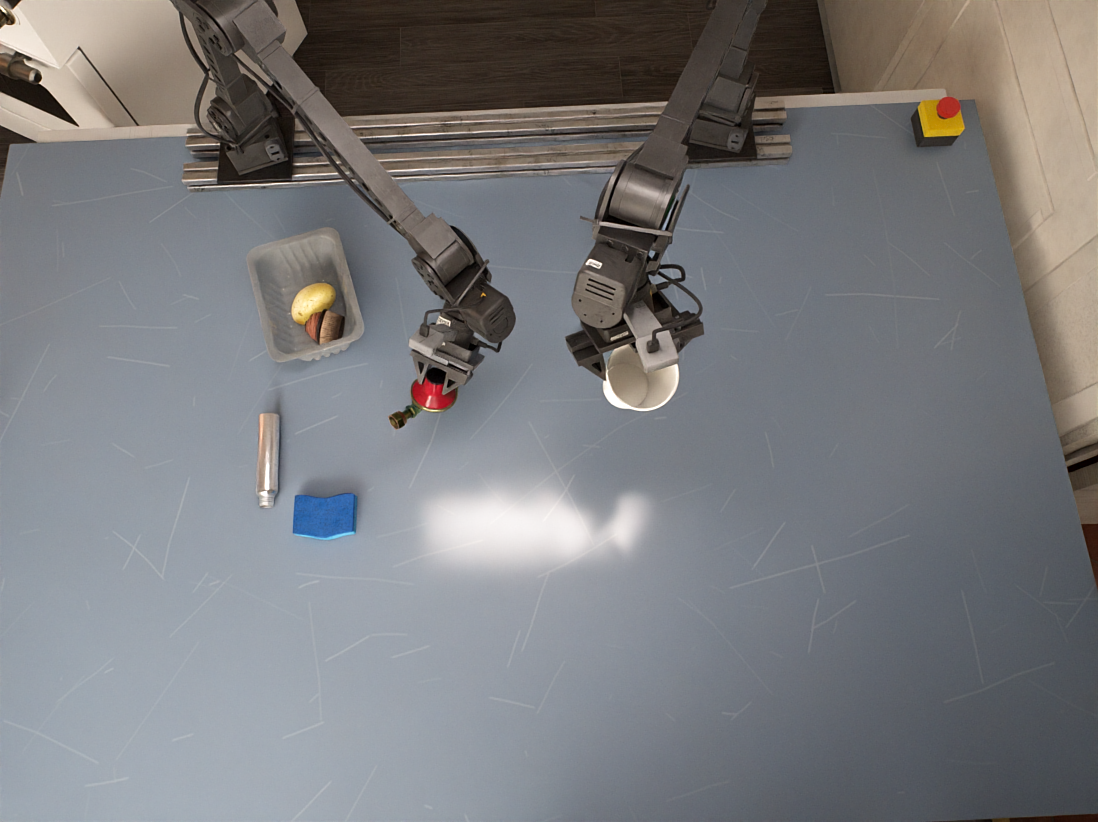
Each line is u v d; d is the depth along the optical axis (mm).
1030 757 1242
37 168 1585
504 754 1253
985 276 1489
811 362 1443
